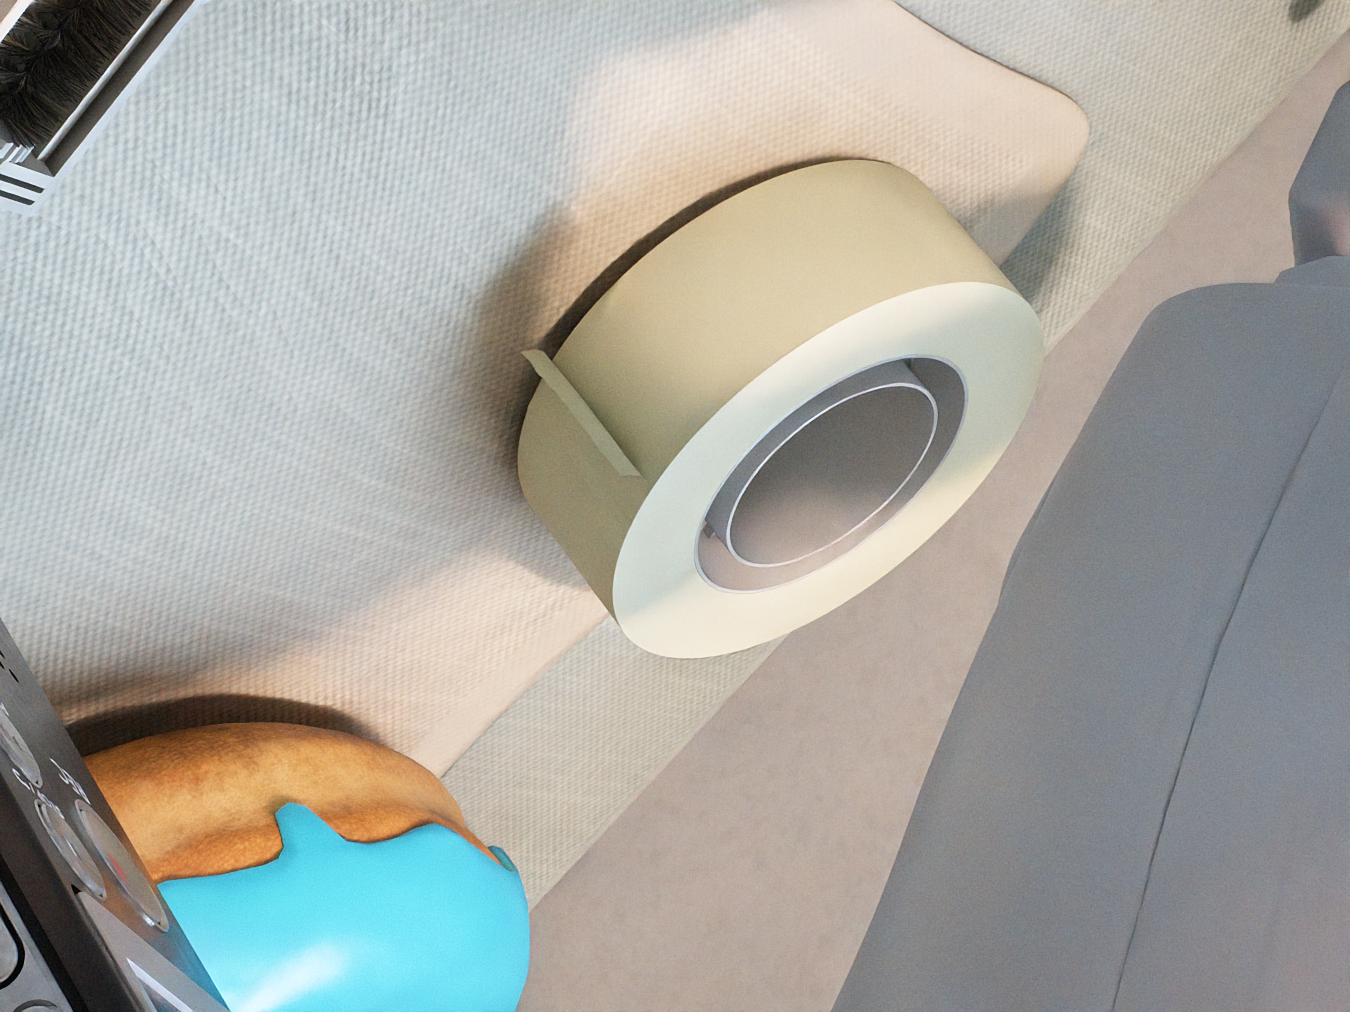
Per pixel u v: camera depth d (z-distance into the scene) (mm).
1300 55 384
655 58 316
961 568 613
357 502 344
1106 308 604
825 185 339
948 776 171
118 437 314
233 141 292
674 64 318
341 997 340
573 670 397
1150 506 178
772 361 327
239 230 302
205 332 310
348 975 339
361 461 339
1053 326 399
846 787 619
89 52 259
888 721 617
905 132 349
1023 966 160
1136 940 158
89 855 260
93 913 245
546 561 372
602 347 335
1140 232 394
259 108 291
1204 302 196
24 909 243
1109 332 603
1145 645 169
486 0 295
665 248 335
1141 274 601
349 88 295
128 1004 238
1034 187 371
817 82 333
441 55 297
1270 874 157
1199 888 158
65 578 326
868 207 339
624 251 337
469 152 311
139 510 325
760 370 326
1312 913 156
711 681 418
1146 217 392
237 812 336
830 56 331
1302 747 161
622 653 400
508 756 403
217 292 307
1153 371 190
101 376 306
